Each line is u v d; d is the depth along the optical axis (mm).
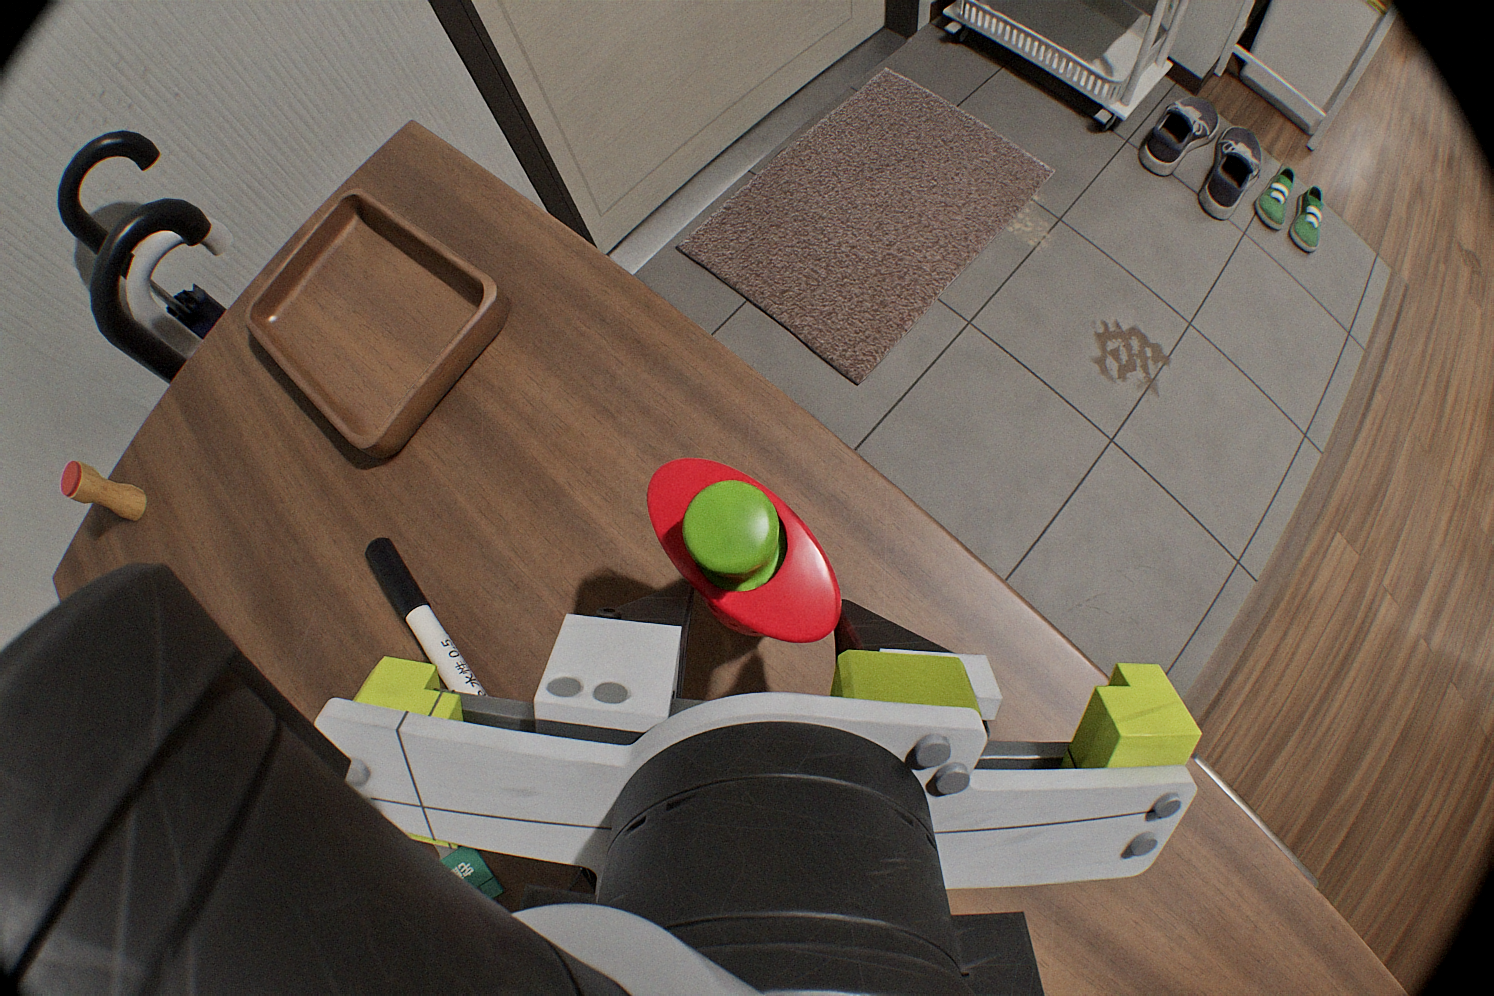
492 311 301
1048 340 1165
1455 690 890
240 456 326
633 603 189
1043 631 260
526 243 328
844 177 1274
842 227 1249
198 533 320
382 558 288
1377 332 1069
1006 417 1145
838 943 77
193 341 529
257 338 316
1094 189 1220
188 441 335
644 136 1135
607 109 1026
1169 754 122
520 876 263
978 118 1287
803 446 288
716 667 273
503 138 855
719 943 78
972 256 1205
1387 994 186
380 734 119
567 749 120
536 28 809
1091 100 1271
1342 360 1076
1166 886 228
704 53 1076
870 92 1318
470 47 702
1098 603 1059
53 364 519
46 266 459
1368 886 845
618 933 56
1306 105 1097
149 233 358
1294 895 215
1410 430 1020
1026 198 1220
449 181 346
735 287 1246
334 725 119
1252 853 224
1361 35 838
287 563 308
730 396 296
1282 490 1047
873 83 1323
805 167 1289
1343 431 1043
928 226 1229
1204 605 1030
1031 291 1188
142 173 496
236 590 309
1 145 336
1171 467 1088
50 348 516
